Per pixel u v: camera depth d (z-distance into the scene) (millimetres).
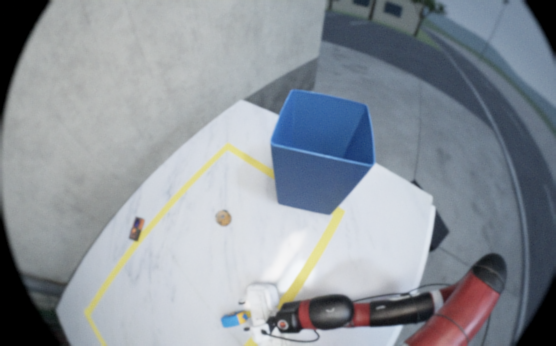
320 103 526
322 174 418
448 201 1471
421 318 258
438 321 154
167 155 1005
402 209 671
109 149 613
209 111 1152
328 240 602
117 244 507
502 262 148
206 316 418
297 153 373
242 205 671
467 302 142
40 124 222
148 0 391
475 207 1404
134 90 610
